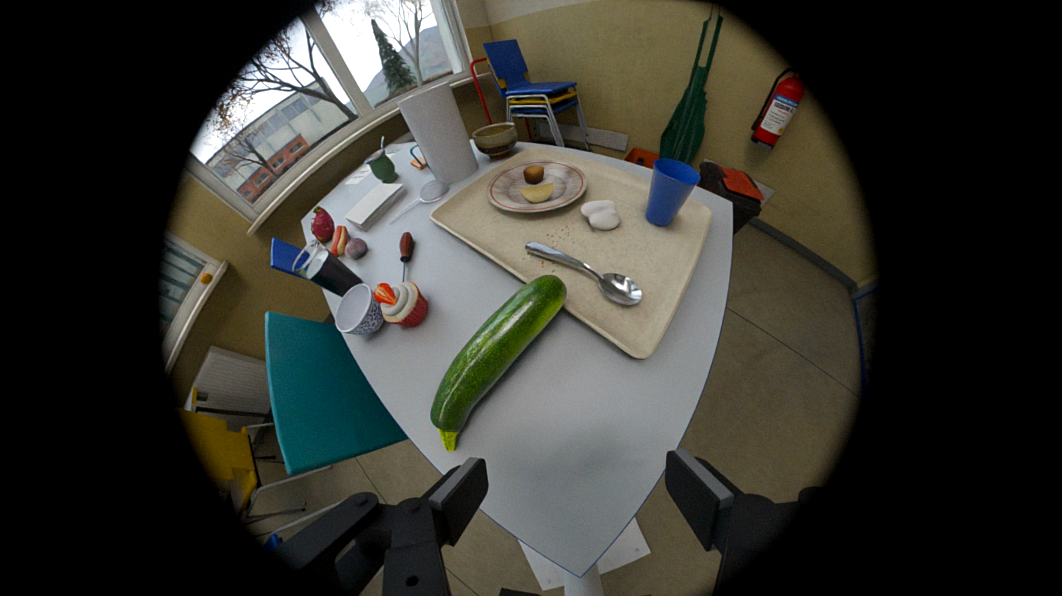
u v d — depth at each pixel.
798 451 0.417
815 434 0.410
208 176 0.352
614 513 0.140
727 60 0.455
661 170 0.249
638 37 0.621
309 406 0.215
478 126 1.508
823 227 0.621
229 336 0.647
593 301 0.257
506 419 0.211
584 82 1.063
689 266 0.236
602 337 0.235
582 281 0.273
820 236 0.666
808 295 0.725
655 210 0.273
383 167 0.516
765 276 0.871
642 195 0.335
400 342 0.280
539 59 1.042
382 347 0.282
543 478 0.173
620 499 0.147
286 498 0.671
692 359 0.198
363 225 0.440
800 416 0.486
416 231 0.398
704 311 0.220
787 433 0.481
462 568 0.505
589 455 0.177
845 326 0.544
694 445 0.620
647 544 0.458
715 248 0.258
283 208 0.731
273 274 0.818
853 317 0.535
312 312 1.143
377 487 0.732
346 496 0.703
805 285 0.757
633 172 0.378
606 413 0.195
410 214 0.439
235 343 0.687
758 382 0.646
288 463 0.128
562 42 0.856
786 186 0.693
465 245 0.346
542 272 0.290
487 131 0.476
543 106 1.029
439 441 0.208
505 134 0.417
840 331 0.550
